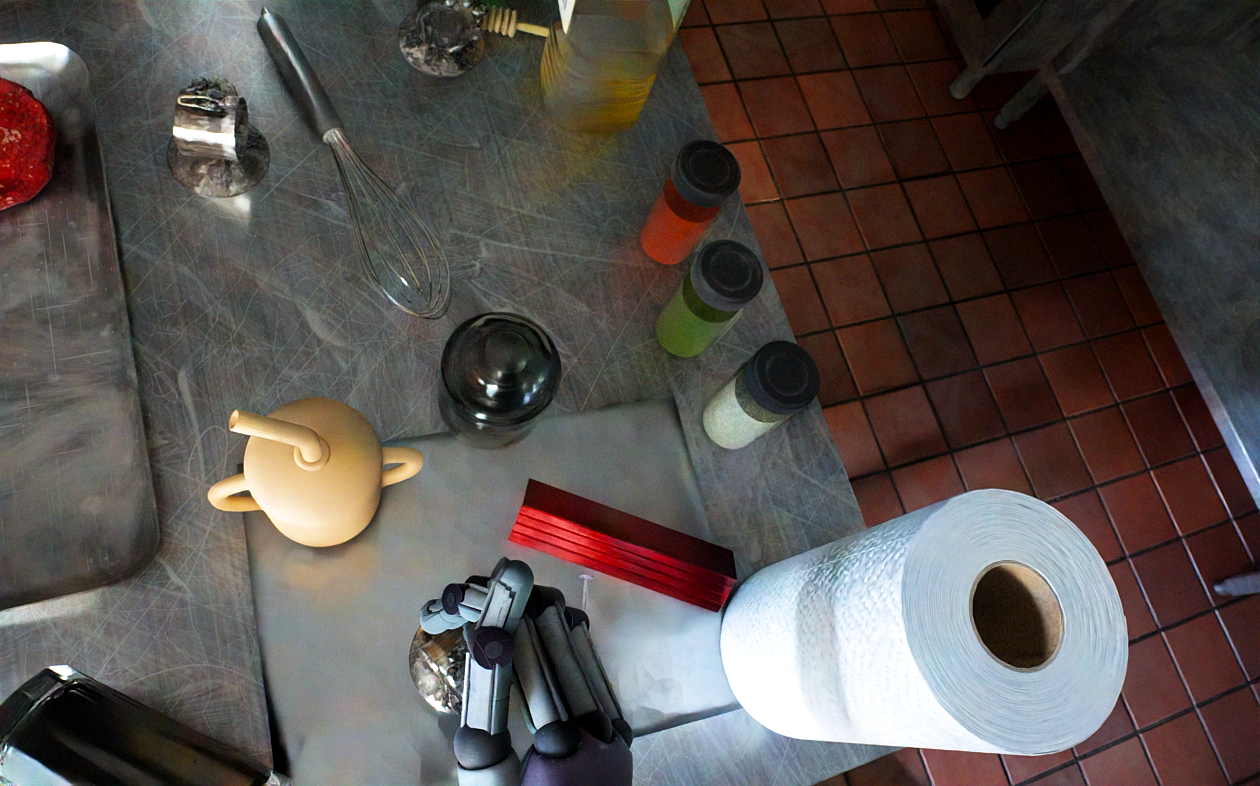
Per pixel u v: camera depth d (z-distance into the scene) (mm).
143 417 546
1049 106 2132
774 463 639
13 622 494
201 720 500
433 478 577
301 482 454
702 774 557
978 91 2090
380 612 542
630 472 610
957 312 1864
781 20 2015
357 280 608
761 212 1823
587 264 655
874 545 428
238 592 527
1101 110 1876
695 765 557
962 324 1857
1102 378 1898
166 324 568
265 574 533
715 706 572
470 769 339
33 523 510
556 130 687
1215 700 1707
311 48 659
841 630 428
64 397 536
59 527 512
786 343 550
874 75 2025
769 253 1795
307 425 464
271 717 509
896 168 1950
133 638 505
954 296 1873
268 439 459
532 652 359
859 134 1956
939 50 2103
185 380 559
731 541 612
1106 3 1773
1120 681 393
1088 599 403
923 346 1811
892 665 389
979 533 400
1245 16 2016
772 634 505
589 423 615
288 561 539
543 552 575
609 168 687
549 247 652
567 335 633
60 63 596
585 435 611
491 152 667
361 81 660
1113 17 1728
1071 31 1839
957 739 385
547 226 657
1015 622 425
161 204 592
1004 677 380
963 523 400
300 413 467
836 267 1823
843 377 1741
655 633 578
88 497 521
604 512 586
